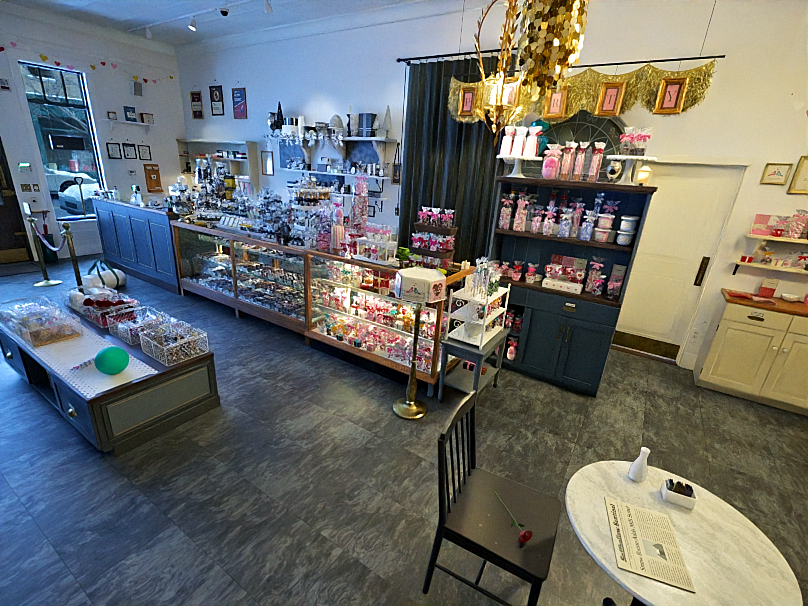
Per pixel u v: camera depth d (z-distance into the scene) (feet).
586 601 5.840
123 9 17.915
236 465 7.982
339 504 7.226
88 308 10.627
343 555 6.296
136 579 5.756
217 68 22.383
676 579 3.685
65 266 20.238
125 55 21.961
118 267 19.951
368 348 11.660
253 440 8.713
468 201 15.759
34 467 7.623
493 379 11.886
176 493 7.242
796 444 9.740
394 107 16.894
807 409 10.957
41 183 20.256
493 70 13.874
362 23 16.599
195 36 21.427
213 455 8.208
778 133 10.729
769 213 11.244
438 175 16.133
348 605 5.591
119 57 21.699
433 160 16.129
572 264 11.255
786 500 7.969
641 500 4.594
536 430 9.653
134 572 5.849
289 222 14.197
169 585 5.704
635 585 3.628
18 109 18.954
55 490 7.147
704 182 12.081
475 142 14.952
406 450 8.700
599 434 9.651
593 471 4.999
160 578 5.789
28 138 19.487
